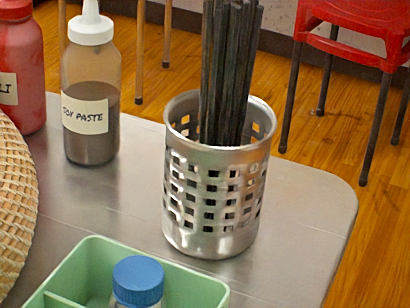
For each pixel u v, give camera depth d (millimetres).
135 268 535
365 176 2006
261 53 2628
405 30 1787
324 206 753
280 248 697
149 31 2706
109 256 587
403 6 1903
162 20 2742
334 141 2203
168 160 639
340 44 1864
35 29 759
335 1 1888
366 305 1662
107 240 579
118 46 2593
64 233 691
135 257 545
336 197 767
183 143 610
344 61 2530
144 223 711
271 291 650
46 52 2523
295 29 1905
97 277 606
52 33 2643
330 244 706
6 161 640
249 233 673
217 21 568
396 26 1794
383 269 1763
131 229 703
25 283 634
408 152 2185
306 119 2291
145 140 825
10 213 595
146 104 2293
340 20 1812
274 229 718
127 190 751
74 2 2861
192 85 2408
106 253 586
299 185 779
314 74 2532
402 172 2099
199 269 666
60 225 699
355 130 2261
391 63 1798
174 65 2509
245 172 621
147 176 772
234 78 595
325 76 2226
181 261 673
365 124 2294
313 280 664
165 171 654
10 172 626
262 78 2480
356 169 2094
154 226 709
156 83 2402
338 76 2534
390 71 1811
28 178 647
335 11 1835
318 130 2245
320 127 2260
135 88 2257
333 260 688
